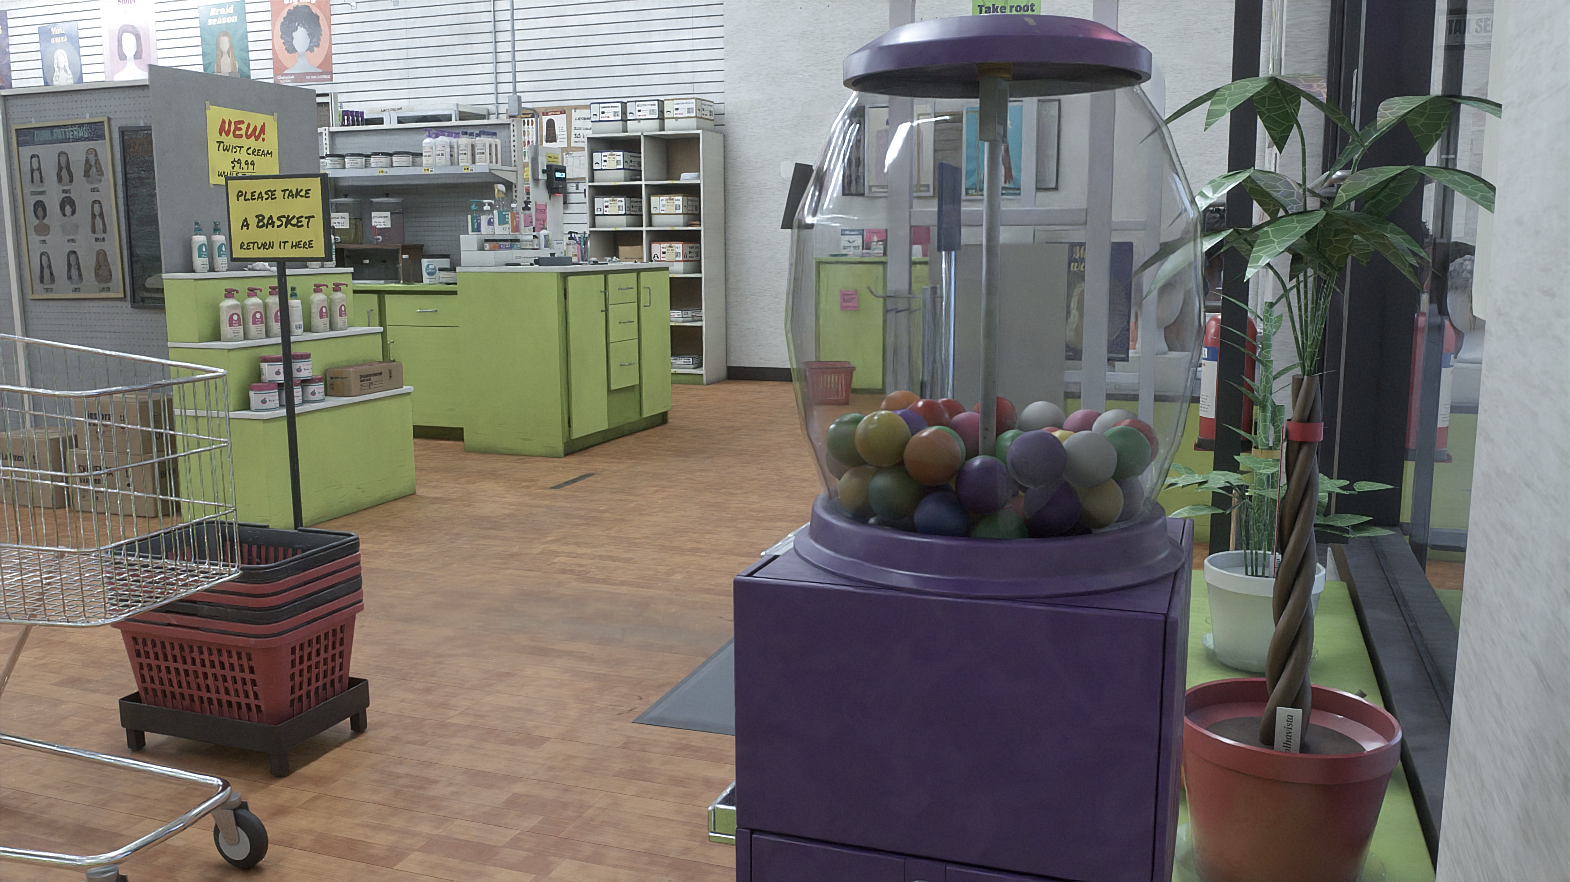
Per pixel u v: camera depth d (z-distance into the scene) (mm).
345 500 4728
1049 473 526
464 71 9624
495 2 9445
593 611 3489
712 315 8954
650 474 5528
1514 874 583
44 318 5147
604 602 3576
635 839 2156
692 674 2975
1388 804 1152
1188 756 988
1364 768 915
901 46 525
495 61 9506
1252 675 1499
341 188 6946
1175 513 1450
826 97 8694
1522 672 593
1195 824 999
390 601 3592
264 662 2373
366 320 6525
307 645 2456
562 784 2376
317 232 2557
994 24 516
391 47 9812
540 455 6006
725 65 8906
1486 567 688
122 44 10718
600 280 6153
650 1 9023
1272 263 3295
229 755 2510
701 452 6093
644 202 8846
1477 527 719
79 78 10939
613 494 5096
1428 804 1125
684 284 9264
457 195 6700
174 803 2292
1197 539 4235
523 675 2976
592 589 3710
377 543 4285
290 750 2536
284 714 2426
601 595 3646
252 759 2491
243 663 2395
